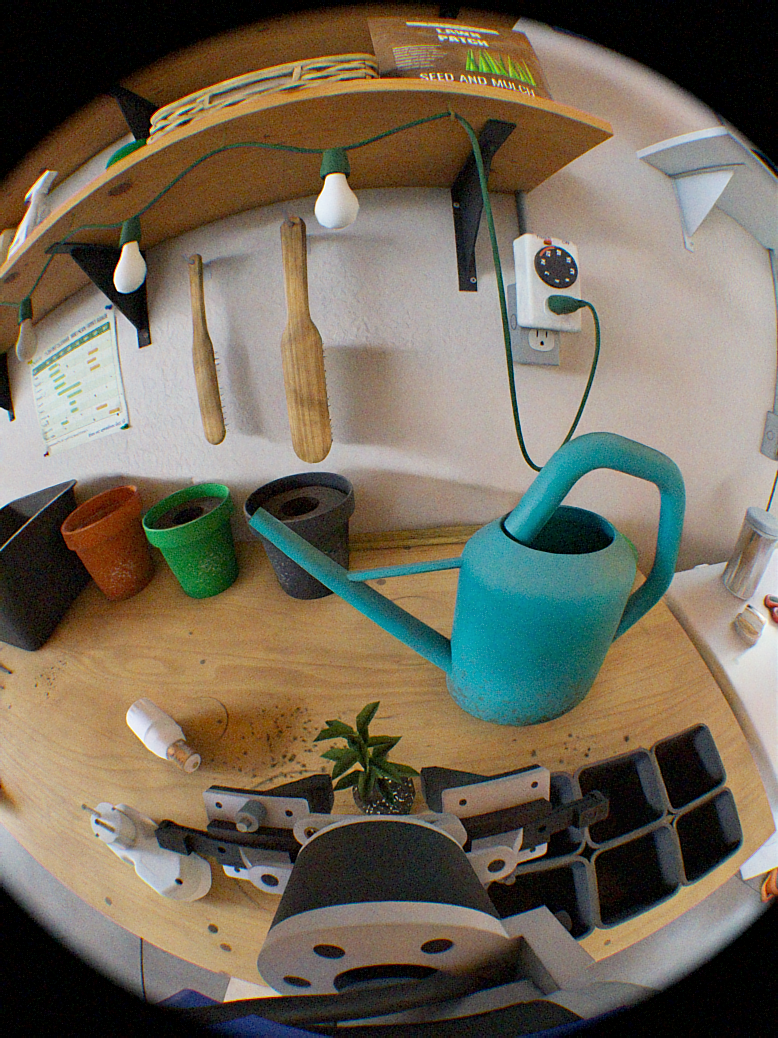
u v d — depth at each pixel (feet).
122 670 1.032
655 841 0.369
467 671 0.856
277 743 0.860
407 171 0.802
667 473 0.614
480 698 0.860
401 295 1.243
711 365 1.290
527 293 0.993
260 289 1.186
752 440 1.507
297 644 1.197
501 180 0.819
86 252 0.612
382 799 0.589
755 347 1.145
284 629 1.261
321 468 1.635
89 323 1.092
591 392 1.451
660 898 0.217
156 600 1.402
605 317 1.247
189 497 1.523
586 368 1.391
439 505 1.753
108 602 1.378
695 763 0.508
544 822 0.301
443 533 1.704
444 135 0.522
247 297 1.198
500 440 1.586
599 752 0.738
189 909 0.351
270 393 1.438
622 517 1.817
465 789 0.346
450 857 0.205
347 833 0.235
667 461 0.612
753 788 0.386
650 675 0.913
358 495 1.713
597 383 1.426
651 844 0.375
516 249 0.961
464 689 0.894
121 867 0.381
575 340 1.323
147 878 0.332
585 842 0.406
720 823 0.309
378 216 1.041
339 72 0.258
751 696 0.788
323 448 1.305
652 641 1.032
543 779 0.349
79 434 1.408
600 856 0.418
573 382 1.431
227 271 1.117
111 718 0.835
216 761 0.785
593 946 0.231
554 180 0.875
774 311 0.929
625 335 1.283
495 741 0.840
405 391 1.465
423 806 0.696
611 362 1.364
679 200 0.731
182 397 1.403
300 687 1.039
